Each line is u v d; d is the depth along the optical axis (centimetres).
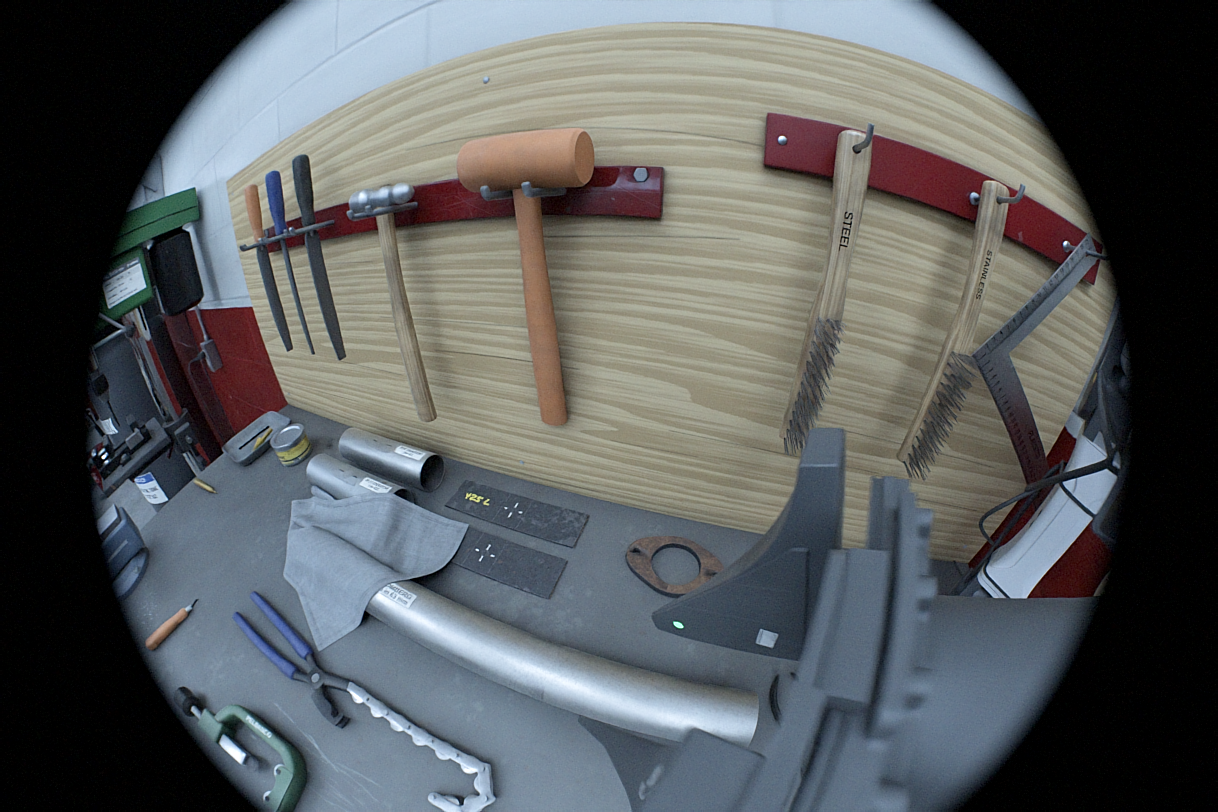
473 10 25.3
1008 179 18.0
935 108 18.2
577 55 25.8
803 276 31.8
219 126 39.8
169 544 37.9
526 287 36.4
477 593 42.9
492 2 24.5
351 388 63.9
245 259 55.6
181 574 34.3
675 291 36.9
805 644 11.6
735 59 22.6
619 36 23.8
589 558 48.3
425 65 30.2
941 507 38.8
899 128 20.9
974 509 36.9
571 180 27.3
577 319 42.0
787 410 33.9
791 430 32.3
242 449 62.3
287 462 59.0
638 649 37.7
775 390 39.1
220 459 59.3
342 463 53.4
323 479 50.8
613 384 45.3
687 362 40.7
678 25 21.9
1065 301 20.1
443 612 34.5
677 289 36.7
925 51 16.1
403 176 37.5
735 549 49.2
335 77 32.2
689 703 27.6
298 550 38.8
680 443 46.9
